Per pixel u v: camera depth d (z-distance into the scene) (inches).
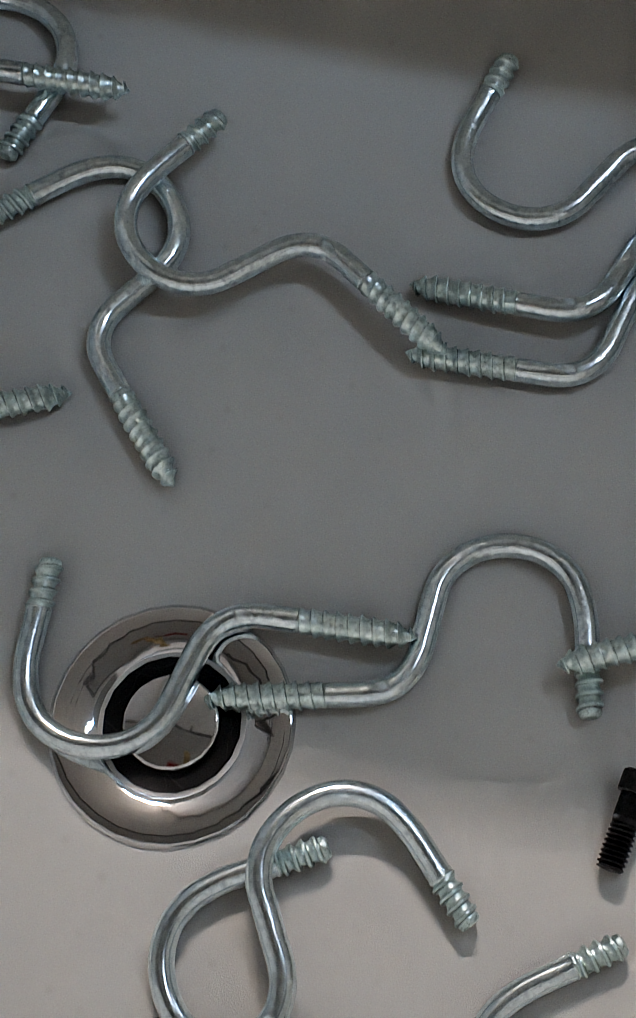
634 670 19.39
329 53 22.22
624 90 22.04
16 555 19.84
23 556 19.83
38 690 19.12
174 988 17.96
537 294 21.03
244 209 21.42
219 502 20.07
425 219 21.38
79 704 19.18
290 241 20.62
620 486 20.16
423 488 20.14
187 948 18.32
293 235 20.67
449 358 20.41
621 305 20.67
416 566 19.81
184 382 20.60
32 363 20.68
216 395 20.55
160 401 20.52
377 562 19.82
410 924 18.41
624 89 22.04
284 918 18.43
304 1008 18.11
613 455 20.29
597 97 22.00
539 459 20.27
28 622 19.27
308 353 20.74
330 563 19.82
